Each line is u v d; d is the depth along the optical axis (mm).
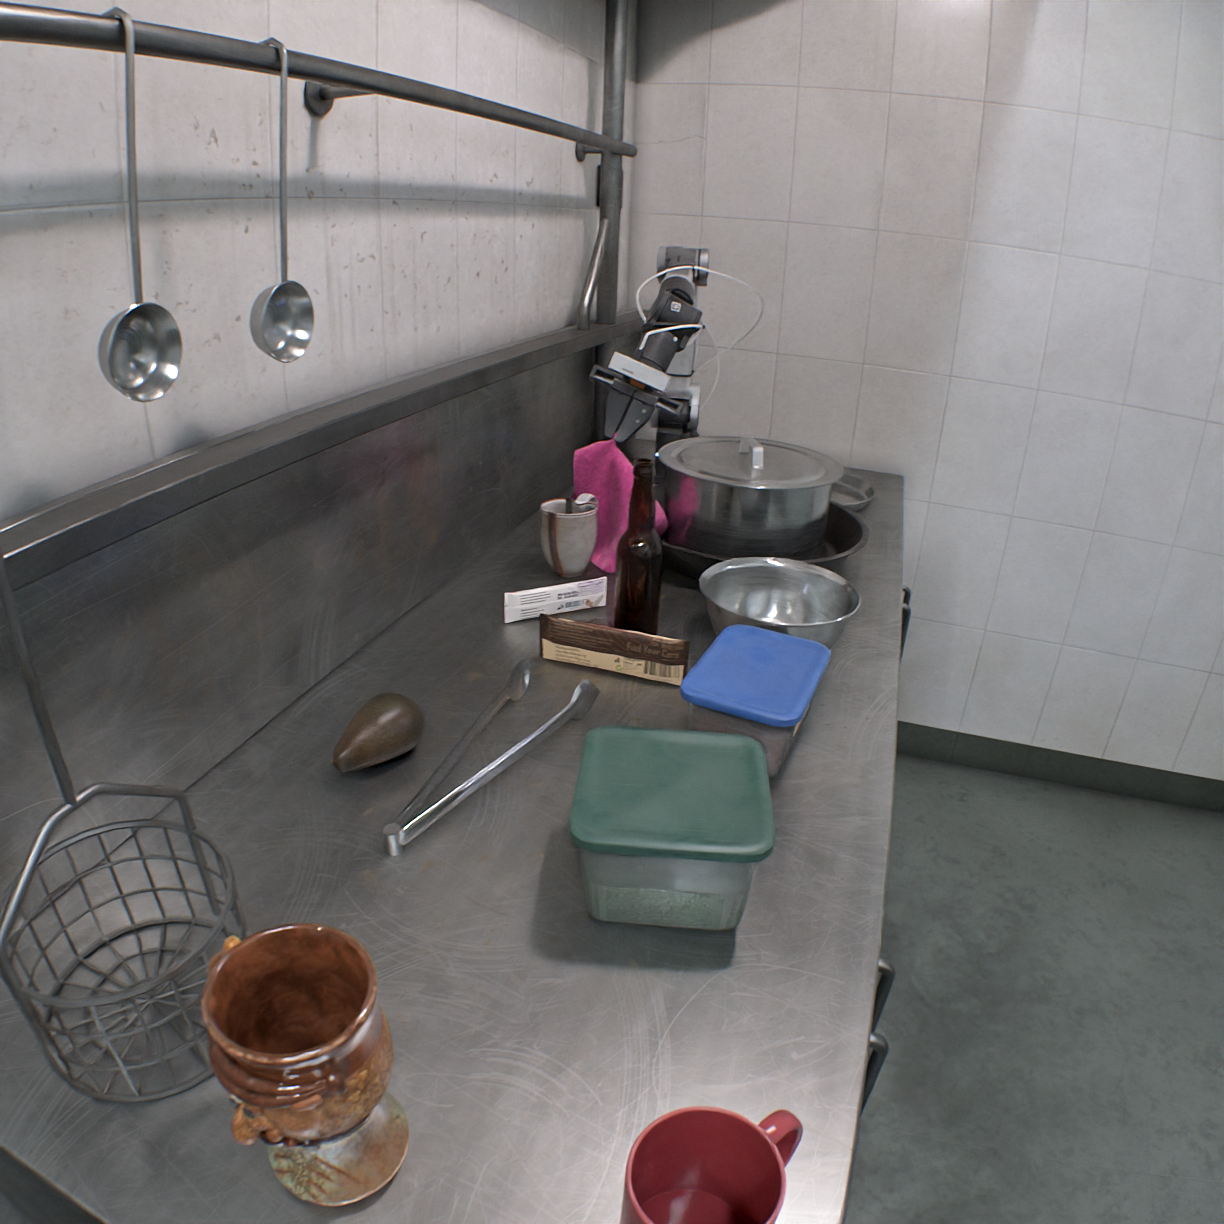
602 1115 488
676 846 583
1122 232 1487
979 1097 1232
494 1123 479
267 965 414
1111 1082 1230
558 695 952
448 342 1178
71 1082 460
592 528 1216
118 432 658
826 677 1008
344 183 873
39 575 511
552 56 1288
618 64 1372
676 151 1735
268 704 869
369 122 886
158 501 609
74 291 580
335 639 974
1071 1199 1044
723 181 1731
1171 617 1768
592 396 1686
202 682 763
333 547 938
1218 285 1453
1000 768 2082
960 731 2080
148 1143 436
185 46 505
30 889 585
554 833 739
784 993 581
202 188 680
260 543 813
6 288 520
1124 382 1609
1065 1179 1076
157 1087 474
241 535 784
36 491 587
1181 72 1307
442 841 723
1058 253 1554
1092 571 1798
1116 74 1358
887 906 1657
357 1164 416
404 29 897
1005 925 1595
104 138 564
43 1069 469
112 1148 428
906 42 1478
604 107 1415
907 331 1735
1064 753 2001
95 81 538
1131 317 1550
